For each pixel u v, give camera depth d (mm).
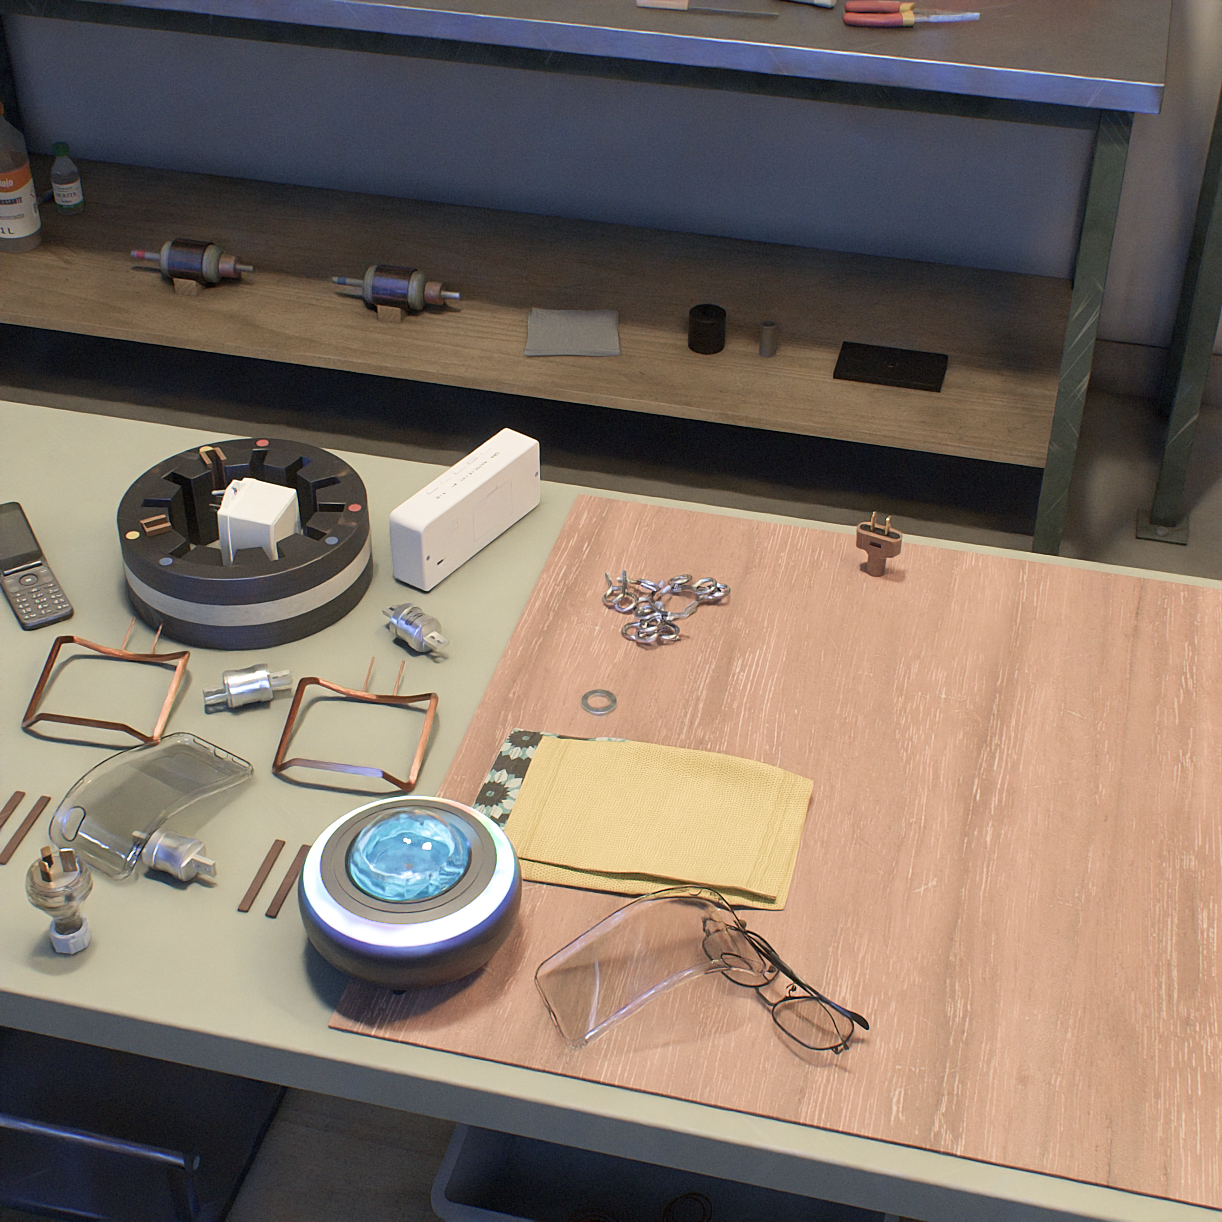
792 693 1548
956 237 3485
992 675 1567
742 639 1600
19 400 3533
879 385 3174
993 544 3212
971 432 3067
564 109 3523
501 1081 1253
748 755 1491
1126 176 3346
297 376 3604
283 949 1339
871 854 1410
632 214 3612
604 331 3285
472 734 1507
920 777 1473
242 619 1570
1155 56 2549
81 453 1811
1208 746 1503
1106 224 2647
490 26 2651
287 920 1360
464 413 3510
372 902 1272
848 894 1379
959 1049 1272
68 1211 1928
